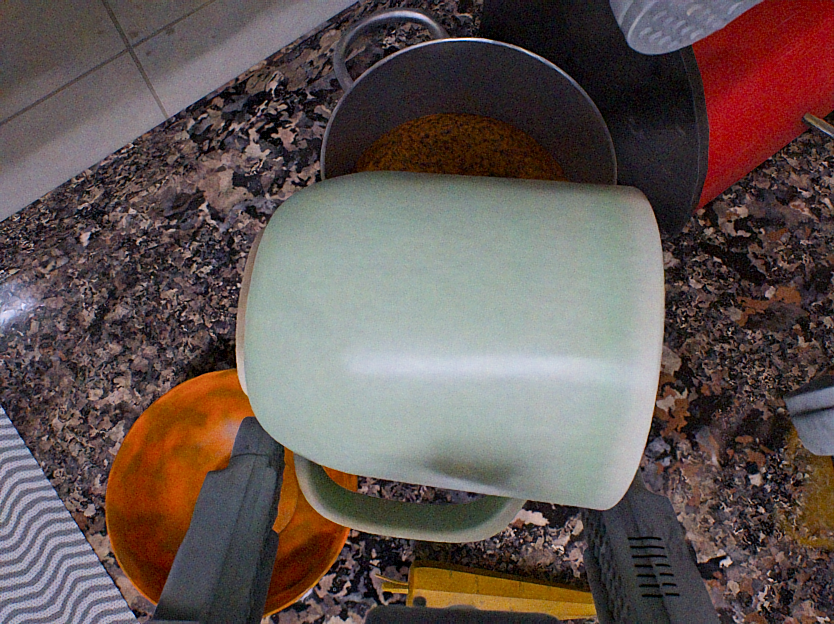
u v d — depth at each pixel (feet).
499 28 1.769
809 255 1.686
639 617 0.509
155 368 1.557
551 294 0.503
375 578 1.436
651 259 0.514
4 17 1.136
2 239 1.501
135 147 1.548
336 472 1.427
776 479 1.520
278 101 1.756
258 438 0.633
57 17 1.197
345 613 1.414
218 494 0.572
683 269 1.666
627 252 0.517
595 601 0.609
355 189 0.561
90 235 1.650
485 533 0.740
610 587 0.598
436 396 0.510
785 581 1.457
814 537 1.485
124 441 1.317
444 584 1.344
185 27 1.395
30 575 1.417
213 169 1.713
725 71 1.385
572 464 0.528
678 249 1.681
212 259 1.640
